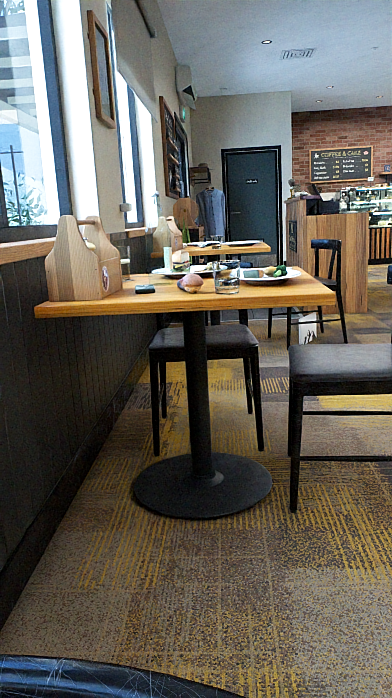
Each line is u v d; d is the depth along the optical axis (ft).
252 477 6.523
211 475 6.421
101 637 4.240
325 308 17.070
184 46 21.946
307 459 5.711
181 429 8.364
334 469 6.786
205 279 6.247
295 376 5.548
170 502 6.054
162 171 16.901
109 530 5.716
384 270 28.374
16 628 4.387
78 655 4.075
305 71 26.873
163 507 5.964
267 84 29.101
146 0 14.815
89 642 4.196
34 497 5.292
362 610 4.370
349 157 37.821
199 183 31.913
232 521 5.754
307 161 38.132
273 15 19.090
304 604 4.473
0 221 5.863
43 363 5.697
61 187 8.264
